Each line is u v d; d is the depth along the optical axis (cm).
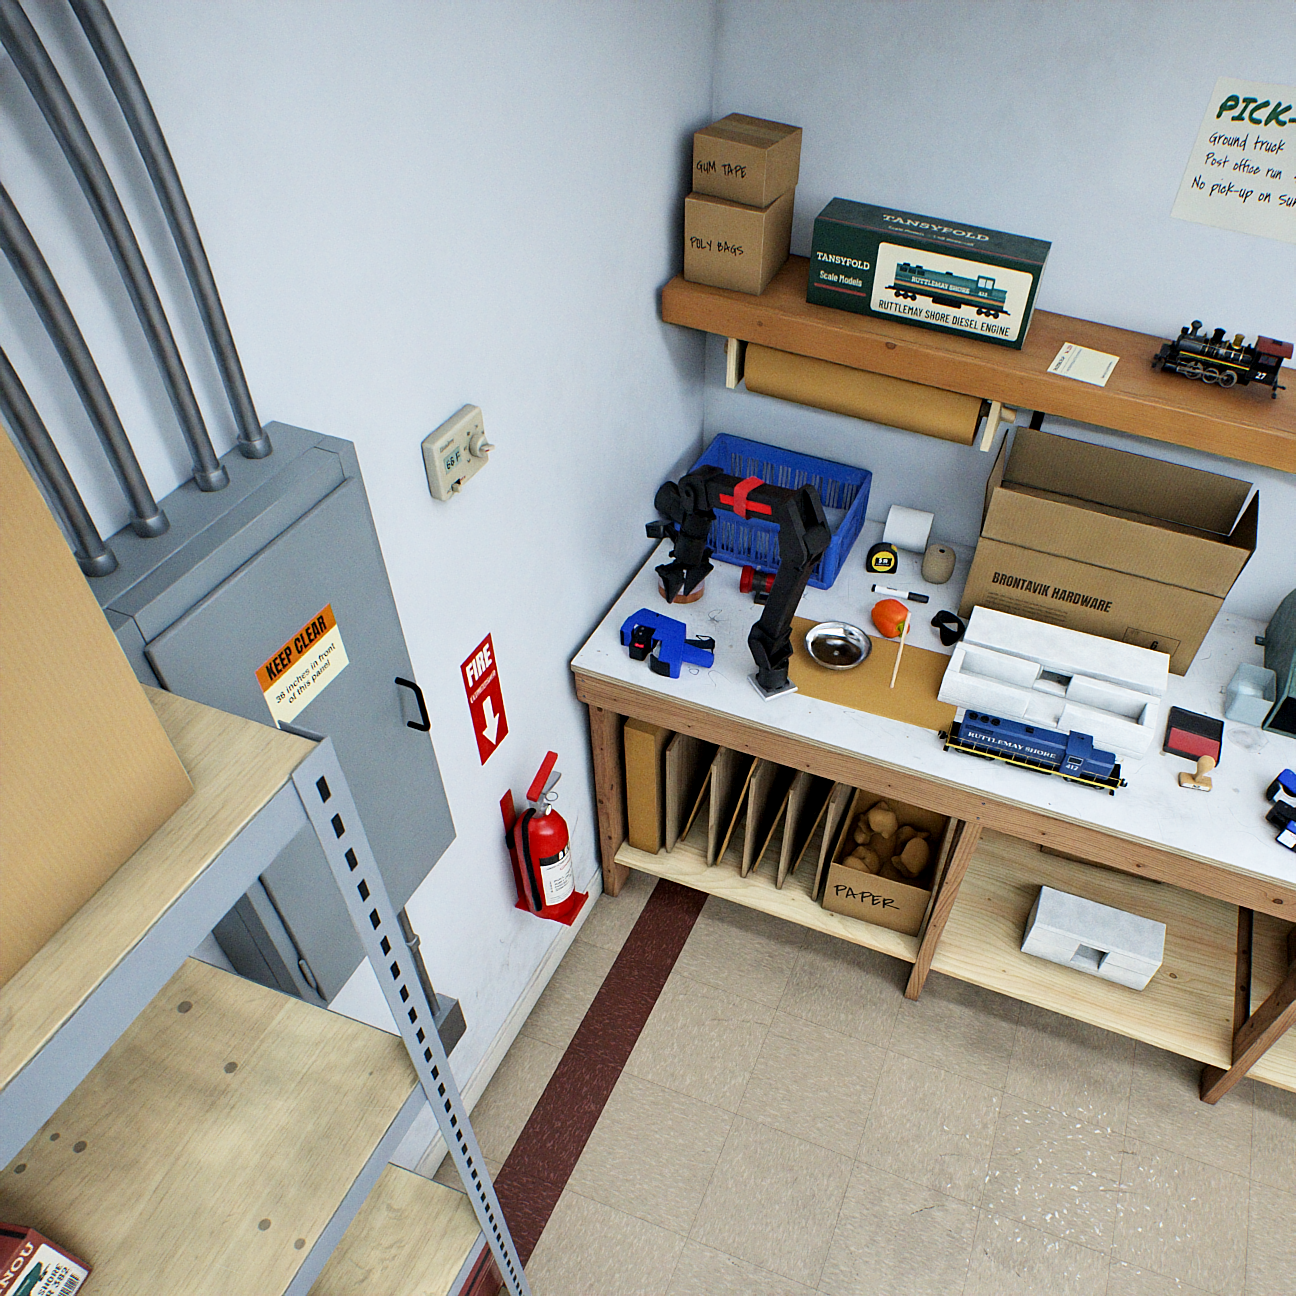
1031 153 186.3
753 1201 228.6
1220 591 204.1
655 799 249.9
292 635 110.0
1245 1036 236.4
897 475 241.8
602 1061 248.0
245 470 106.5
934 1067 253.8
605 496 206.5
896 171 196.2
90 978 53.1
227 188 98.4
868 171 197.9
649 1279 216.3
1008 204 193.7
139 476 94.1
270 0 98.1
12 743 48.5
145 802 58.0
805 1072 250.1
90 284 88.3
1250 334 195.2
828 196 203.7
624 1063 248.1
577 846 254.2
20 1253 74.4
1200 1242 230.2
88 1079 93.4
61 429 89.6
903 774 200.0
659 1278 216.6
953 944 255.8
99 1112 91.4
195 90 92.9
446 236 132.9
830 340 193.6
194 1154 89.7
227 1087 94.0
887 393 204.1
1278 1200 238.0
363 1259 125.2
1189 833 191.1
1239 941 265.8
